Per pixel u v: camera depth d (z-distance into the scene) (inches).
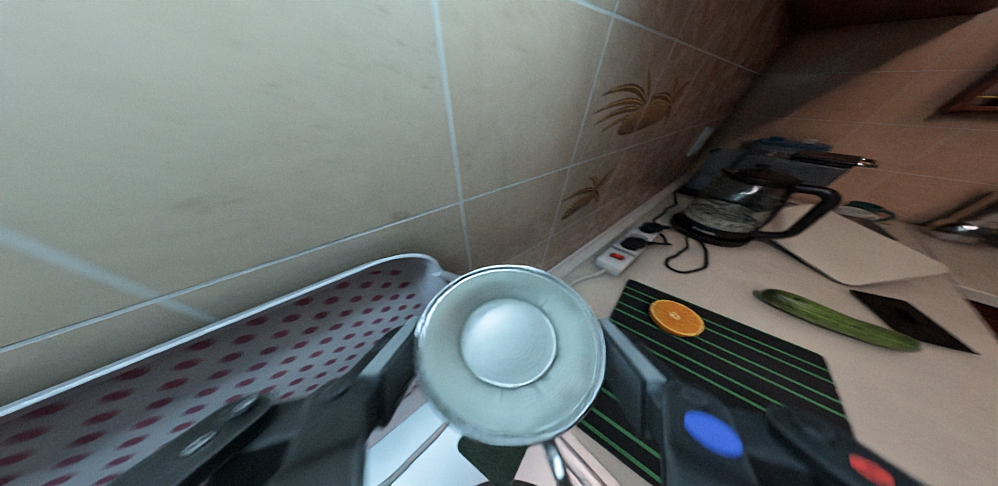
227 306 4.40
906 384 12.04
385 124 4.33
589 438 10.05
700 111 20.05
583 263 20.14
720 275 19.00
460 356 4.67
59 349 3.28
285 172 3.78
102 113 2.46
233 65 2.83
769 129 30.85
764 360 12.91
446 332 4.30
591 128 9.45
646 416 2.38
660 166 22.63
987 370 12.68
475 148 6.08
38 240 2.66
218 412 1.99
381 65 3.77
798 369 12.51
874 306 16.04
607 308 16.03
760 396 11.38
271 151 3.51
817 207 18.09
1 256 2.57
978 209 22.17
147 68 2.48
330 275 5.48
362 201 4.92
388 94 4.08
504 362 4.72
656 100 12.15
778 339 14.01
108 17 2.20
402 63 3.94
